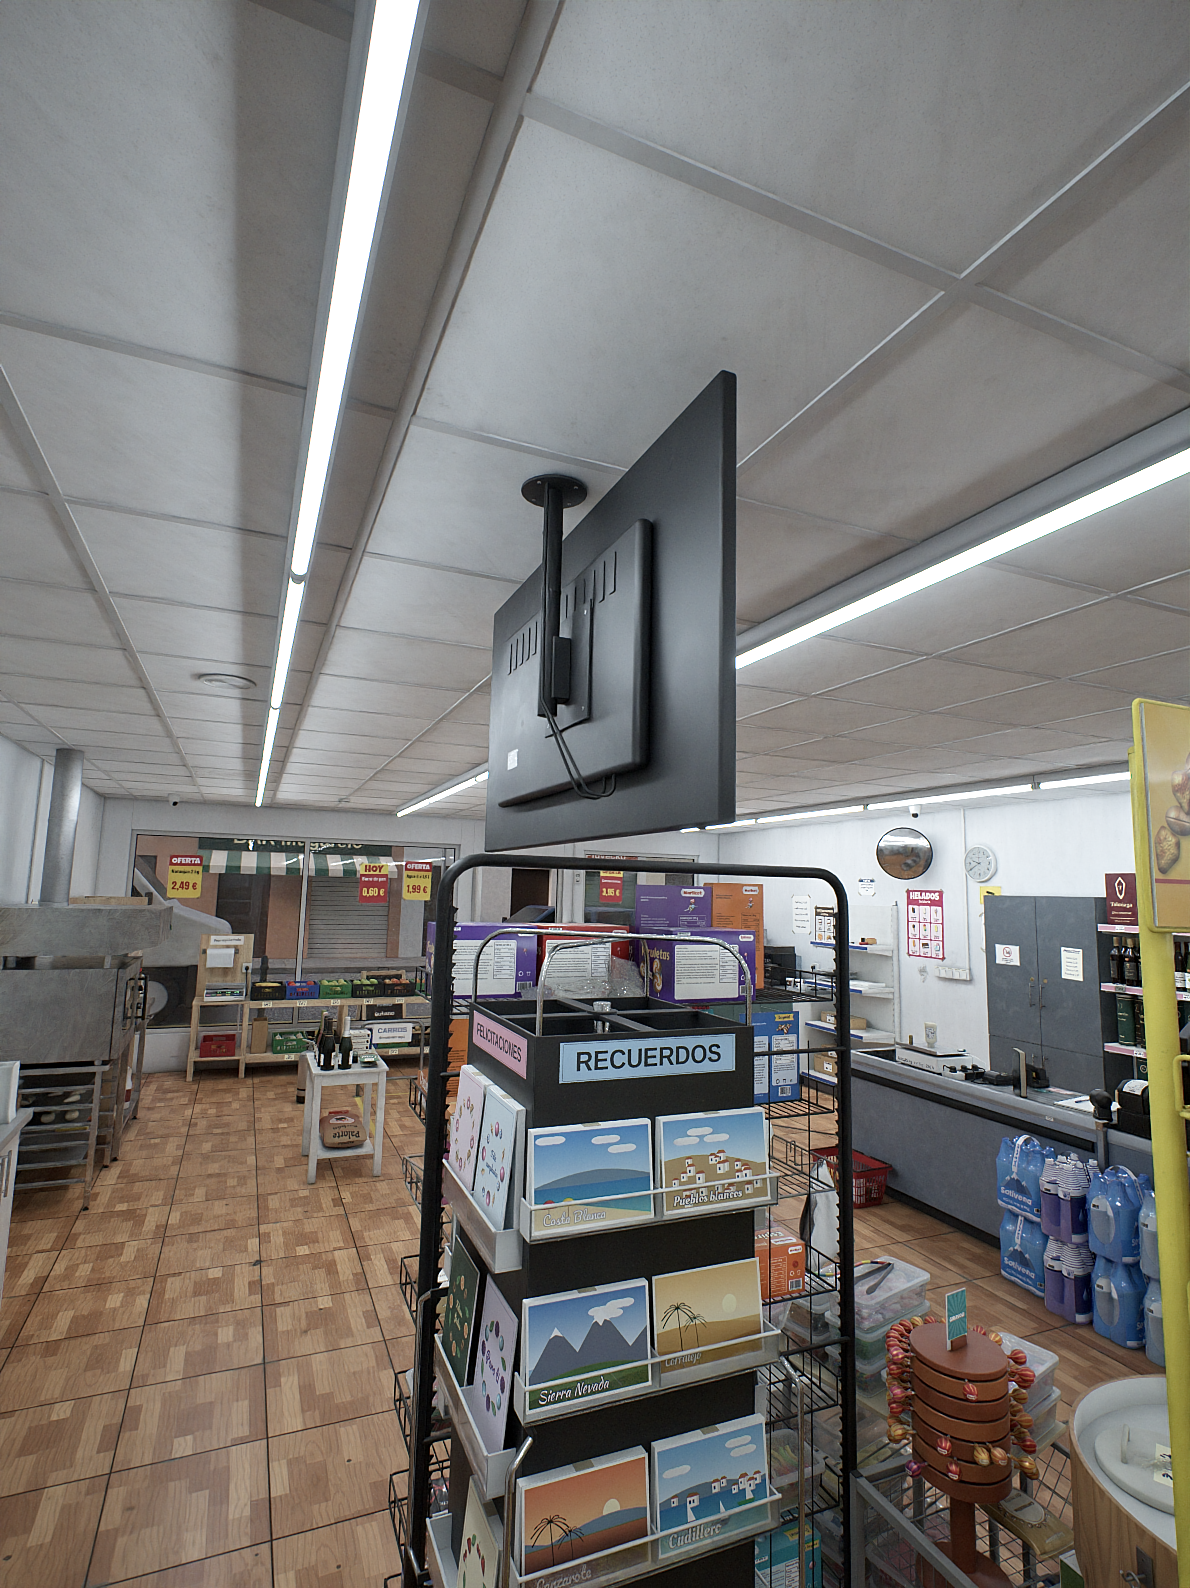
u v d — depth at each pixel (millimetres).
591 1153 918
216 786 6634
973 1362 1493
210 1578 2103
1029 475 1478
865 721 3574
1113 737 3779
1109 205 904
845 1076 1777
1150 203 900
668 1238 961
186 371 1238
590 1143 921
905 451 1409
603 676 1383
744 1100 1021
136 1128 5890
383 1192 4780
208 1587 2076
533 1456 872
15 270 1042
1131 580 1946
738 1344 968
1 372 1244
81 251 1008
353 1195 4722
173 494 1635
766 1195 995
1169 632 2312
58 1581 2083
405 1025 7159
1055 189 885
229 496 1637
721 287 1040
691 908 1889
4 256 1019
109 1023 4503
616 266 1009
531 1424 852
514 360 1193
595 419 1337
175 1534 2242
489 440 1400
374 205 827
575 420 1341
